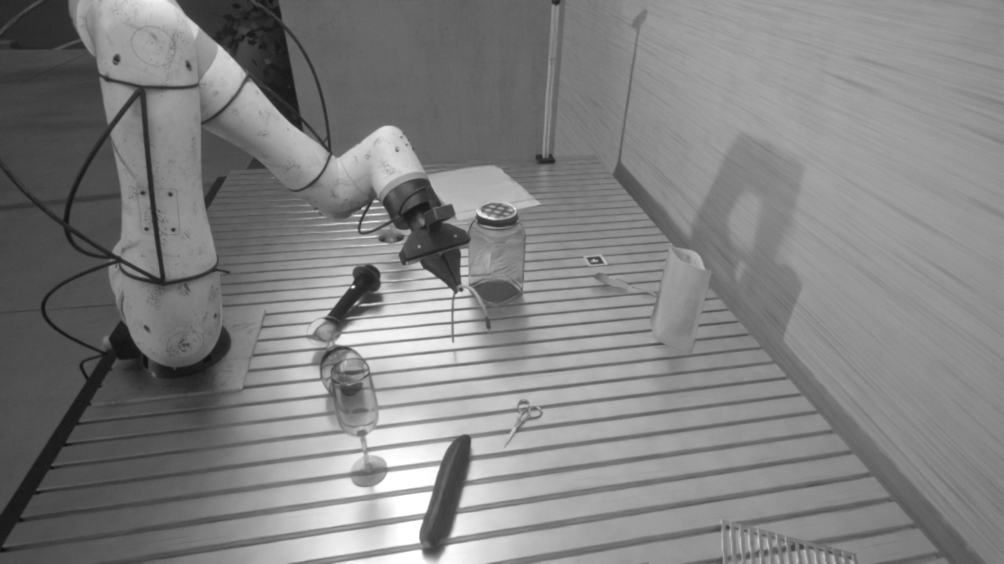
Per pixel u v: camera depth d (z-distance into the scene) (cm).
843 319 101.4
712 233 145.2
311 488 82.7
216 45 84.2
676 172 163.0
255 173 181.7
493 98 285.6
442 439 91.6
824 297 105.8
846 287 100.1
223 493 82.6
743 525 79.2
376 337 112.7
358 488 83.0
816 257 107.2
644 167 185.9
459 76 276.6
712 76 139.8
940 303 81.9
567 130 277.3
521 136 299.7
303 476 84.5
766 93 118.9
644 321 119.6
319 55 260.7
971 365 77.9
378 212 160.0
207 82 82.1
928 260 83.4
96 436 89.8
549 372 106.5
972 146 75.6
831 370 105.3
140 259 72.9
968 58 75.3
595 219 159.9
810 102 105.9
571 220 159.0
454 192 171.6
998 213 72.8
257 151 93.9
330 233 148.8
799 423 96.2
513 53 274.6
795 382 116.1
